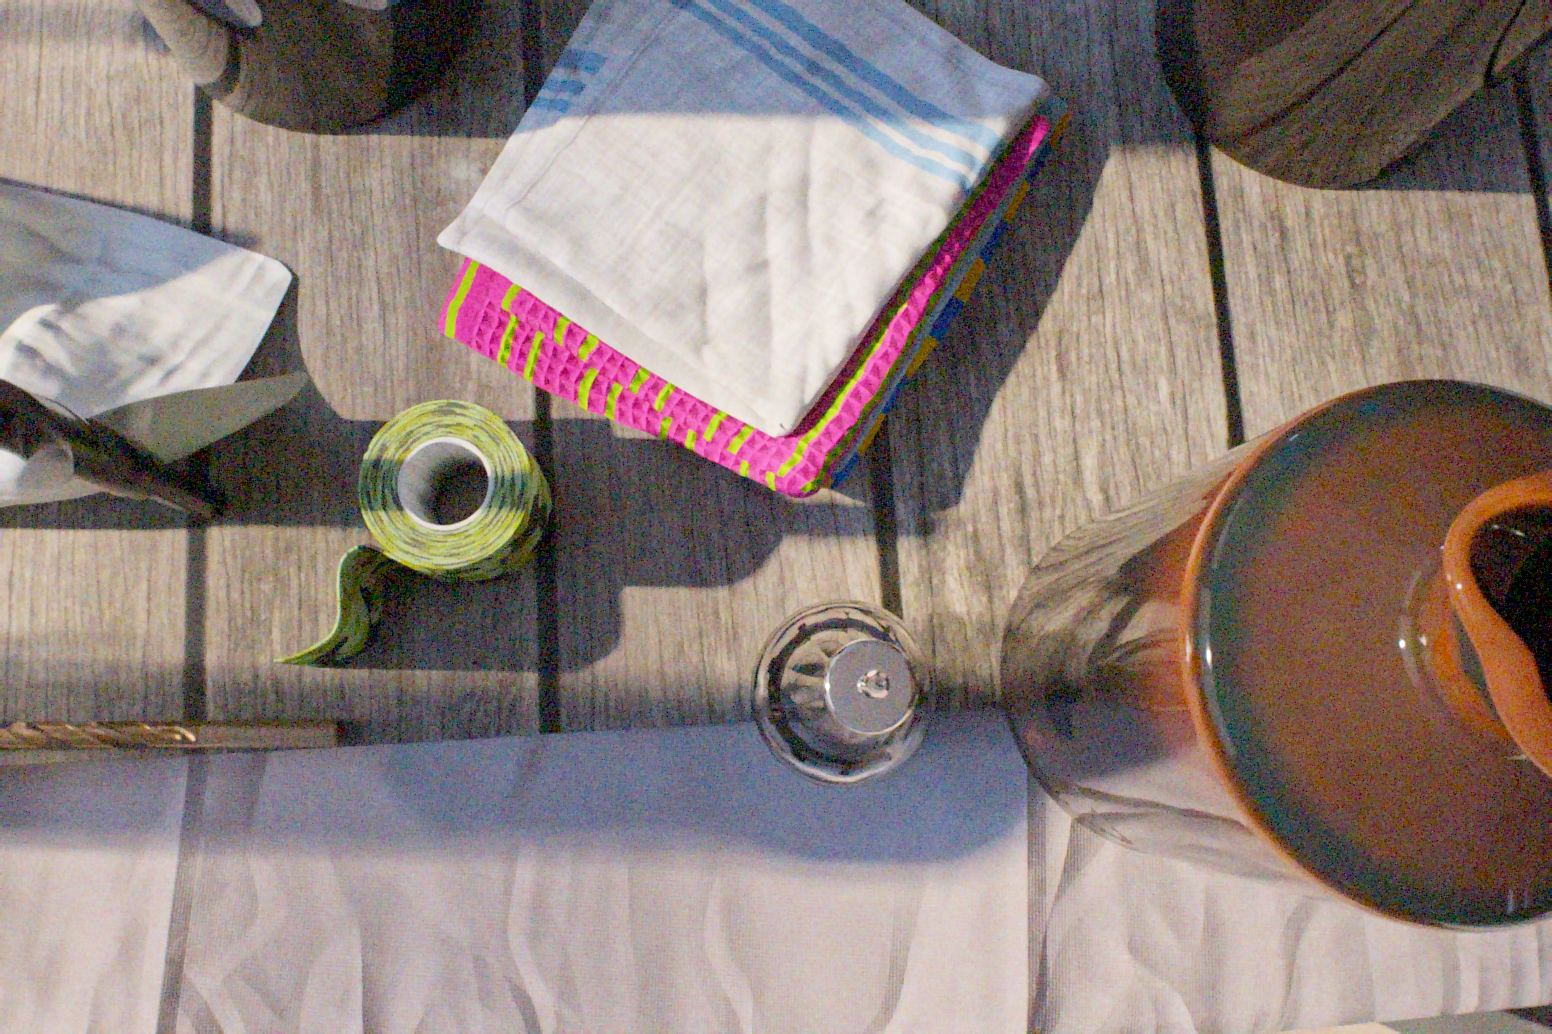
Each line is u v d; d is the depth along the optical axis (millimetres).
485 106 507
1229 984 456
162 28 448
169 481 430
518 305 473
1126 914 461
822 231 477
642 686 472
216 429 442
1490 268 503
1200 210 504
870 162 481
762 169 480
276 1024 449
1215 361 495
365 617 453
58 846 460
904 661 358
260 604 474
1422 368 496
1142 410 491
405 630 473
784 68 489
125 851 460
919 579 480
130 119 503
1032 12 517
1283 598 277
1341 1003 456
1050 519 484
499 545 429
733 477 485
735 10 495
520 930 457
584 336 471
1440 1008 457
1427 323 499
